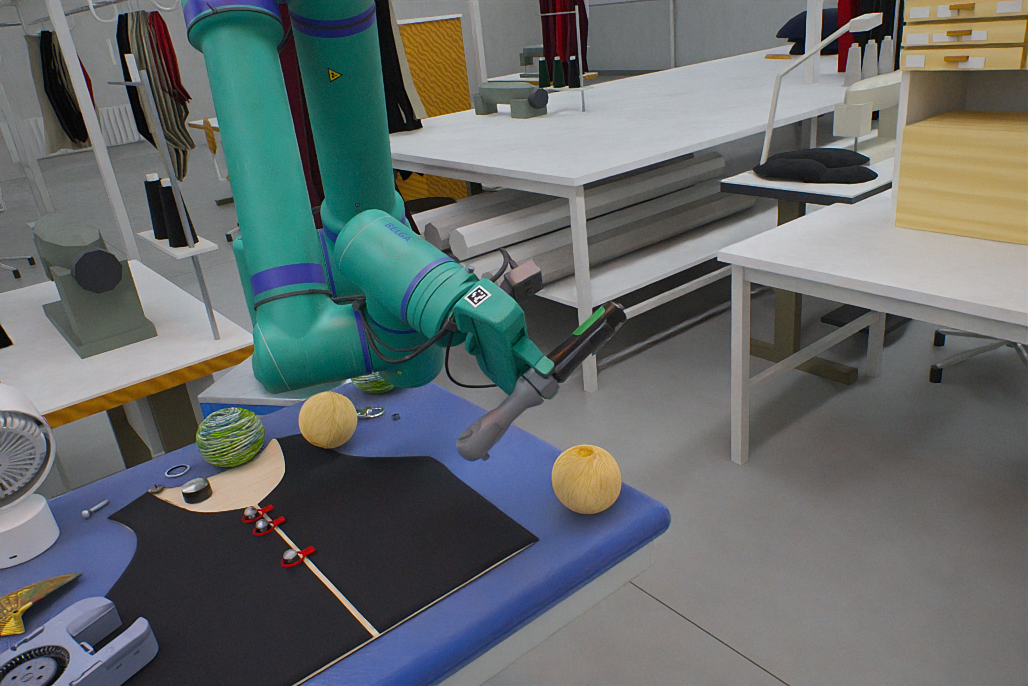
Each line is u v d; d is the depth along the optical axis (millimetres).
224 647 859
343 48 1207
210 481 1185
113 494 1184
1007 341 3039
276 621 888
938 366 3036
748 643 1964
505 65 15133
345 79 1244
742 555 2263
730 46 13025
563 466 994
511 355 900
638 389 3260
